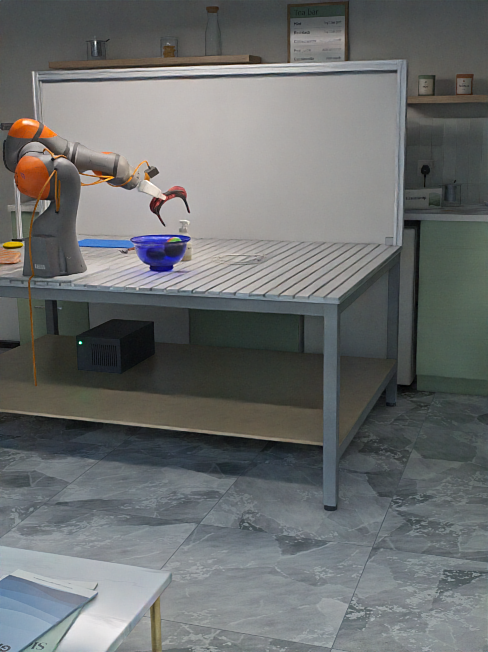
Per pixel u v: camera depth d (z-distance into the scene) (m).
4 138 5.610
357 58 4.842
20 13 5.394
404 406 4.340
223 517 3.165
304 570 2.789
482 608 2.561
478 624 2.481
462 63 4.683
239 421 3.440
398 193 4.134
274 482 3.461
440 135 4.787
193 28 5.086
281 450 3.791
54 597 1.810
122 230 4.662
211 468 3.607
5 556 2.009
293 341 4.672
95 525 3.116
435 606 2.575
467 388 4.508
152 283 3.316
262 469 3.590
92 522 3.140
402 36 4.746
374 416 4.202
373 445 3.834
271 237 4.409
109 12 5.220
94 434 4.013
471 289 4.332
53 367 4.222
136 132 4.520
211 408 3.598
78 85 4.567
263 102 4.278
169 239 3.553
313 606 2.584
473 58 4.661
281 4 4.905
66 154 3.799
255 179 4.372
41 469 3.620
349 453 3.747
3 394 3.818
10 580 1.880
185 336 4.859
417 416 4.194
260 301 3.117
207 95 4.359
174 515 3.186
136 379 4.010
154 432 4.028
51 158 3.383
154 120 4.475
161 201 4.059
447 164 4.808
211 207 4.477
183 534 3.040
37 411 3.590
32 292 3.407
